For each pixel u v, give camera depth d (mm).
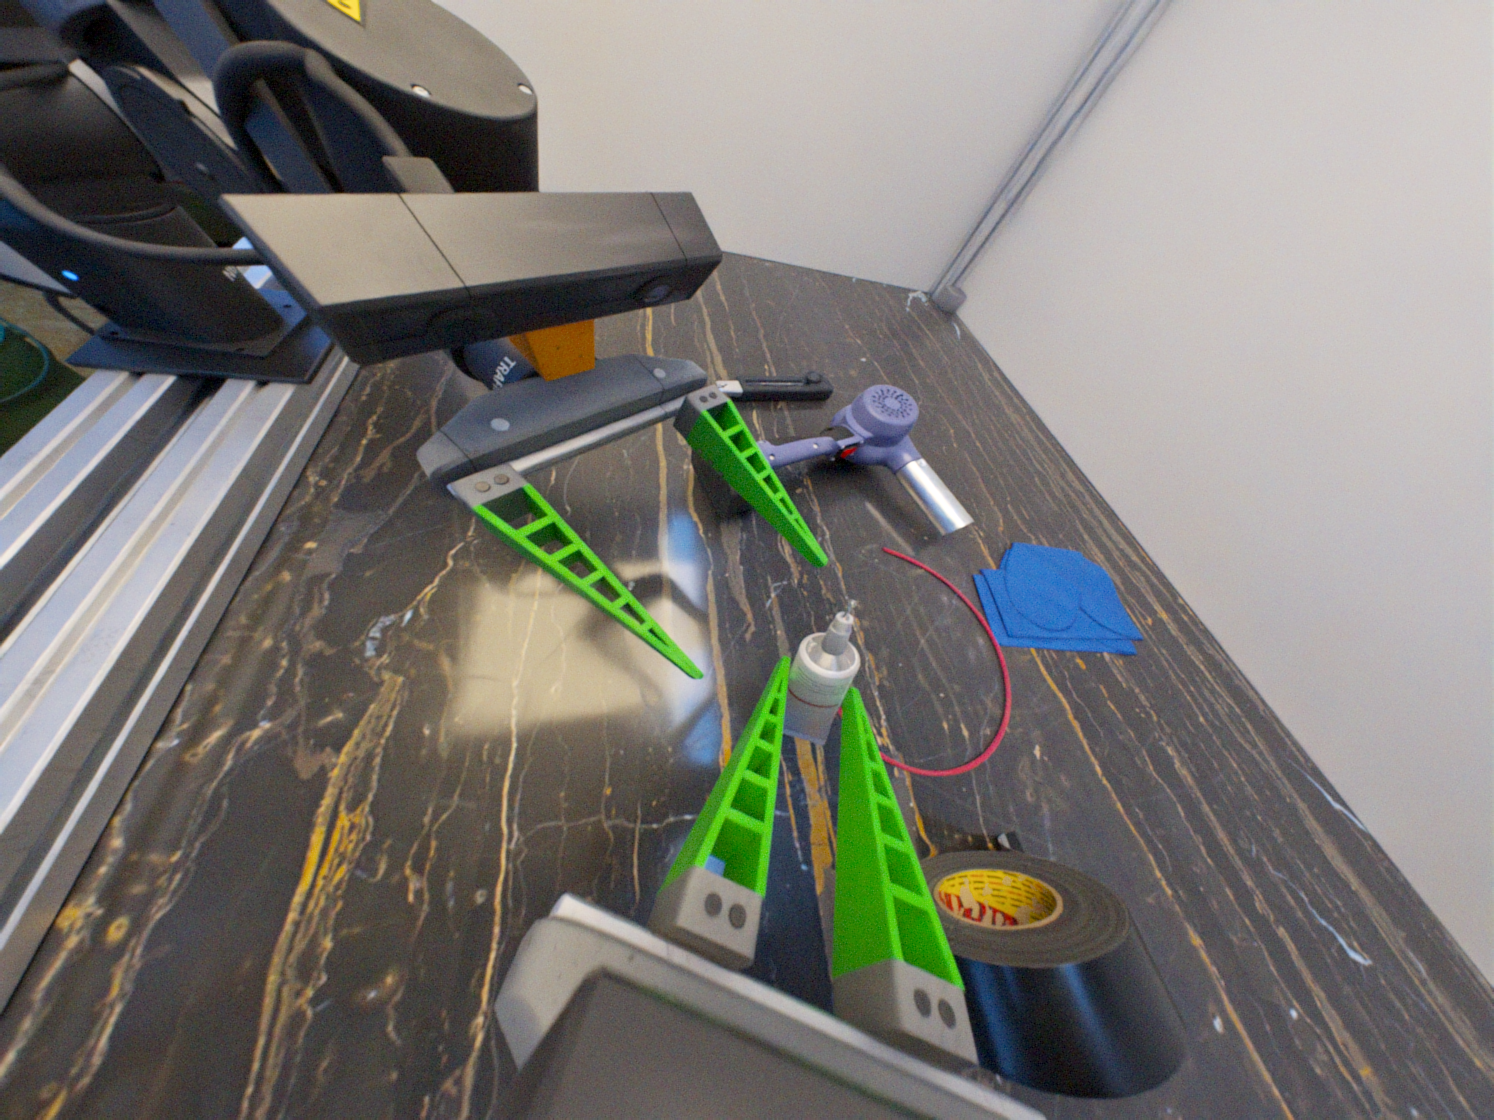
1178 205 457
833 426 387
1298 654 383
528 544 132
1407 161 322
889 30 470
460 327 102
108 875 174
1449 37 304
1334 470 360
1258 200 399
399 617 257
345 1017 169
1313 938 287
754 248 679
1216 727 371
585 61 460
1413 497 324
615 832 224
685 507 361
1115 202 517
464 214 93
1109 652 389
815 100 518
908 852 122
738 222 638
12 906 156
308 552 264
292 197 76
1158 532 484
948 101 537
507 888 202
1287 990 264
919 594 372
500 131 106
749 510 377
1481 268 295
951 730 306
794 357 546
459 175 110
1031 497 501
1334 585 362
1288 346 383
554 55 453
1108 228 525
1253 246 403
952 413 567
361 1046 166
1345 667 357
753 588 332
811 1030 76
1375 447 340
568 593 292
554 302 114
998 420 588
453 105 97
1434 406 314
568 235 107
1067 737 327
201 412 285
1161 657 404
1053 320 598
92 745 177
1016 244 652
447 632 259
